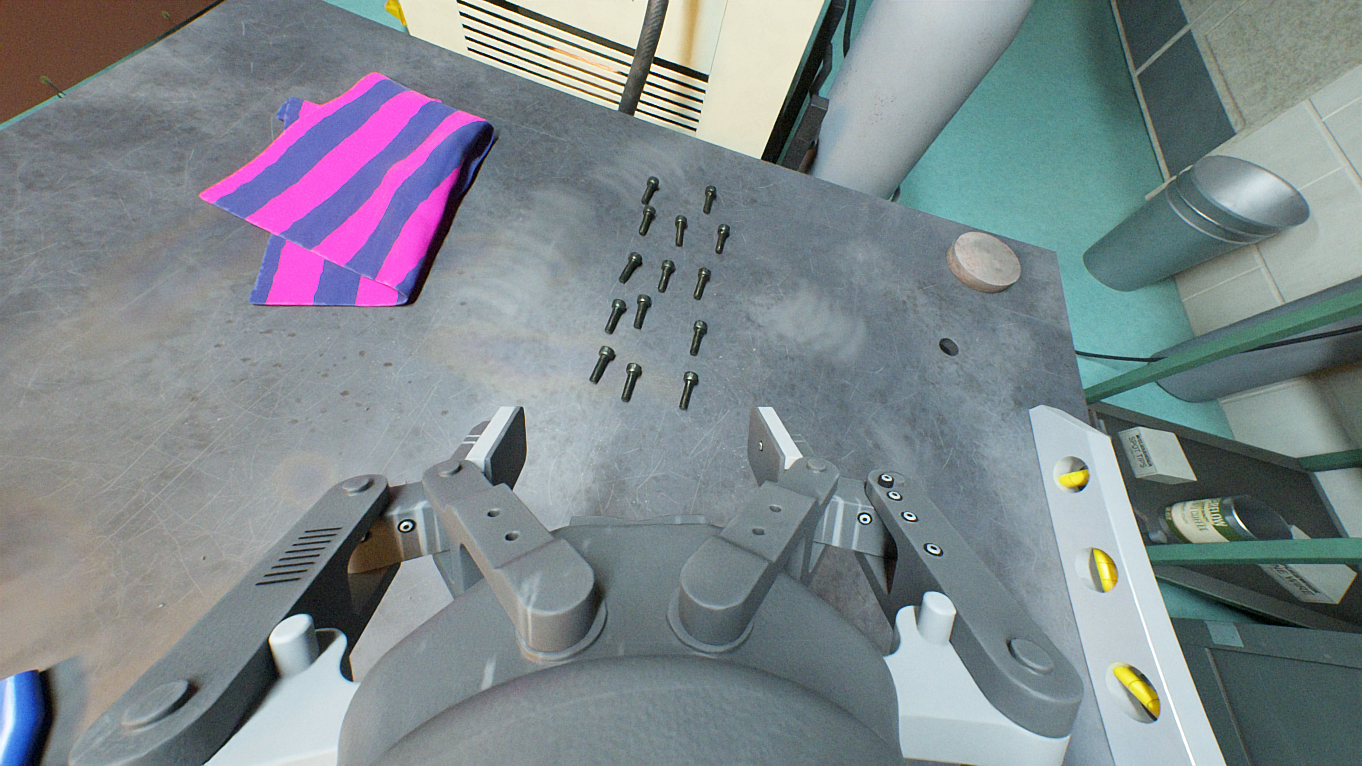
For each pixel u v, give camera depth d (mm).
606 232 381
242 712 74
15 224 303
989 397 373
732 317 365
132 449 259
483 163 391
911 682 81
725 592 77
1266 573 1194
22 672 213
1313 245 1525
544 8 589
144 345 283
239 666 73
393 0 1546
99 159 332
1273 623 1278
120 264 302
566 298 346
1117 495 307
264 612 82
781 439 144
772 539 93
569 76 665
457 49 664
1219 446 1348
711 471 306
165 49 383
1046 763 76
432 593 250
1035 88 2332
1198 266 1775
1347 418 1352
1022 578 311
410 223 329
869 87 646
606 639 78
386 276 321
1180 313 1762
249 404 277
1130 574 284
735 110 632
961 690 80
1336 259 1471
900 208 459
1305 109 1678
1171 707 256
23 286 288
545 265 356
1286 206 1537
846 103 683
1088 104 2334
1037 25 2618
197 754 68
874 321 388
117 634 227
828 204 444
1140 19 2572
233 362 286
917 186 1862
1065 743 76
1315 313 965
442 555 120
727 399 332
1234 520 1090
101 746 65
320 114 370
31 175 319
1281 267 1569
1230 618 1263
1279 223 1527
